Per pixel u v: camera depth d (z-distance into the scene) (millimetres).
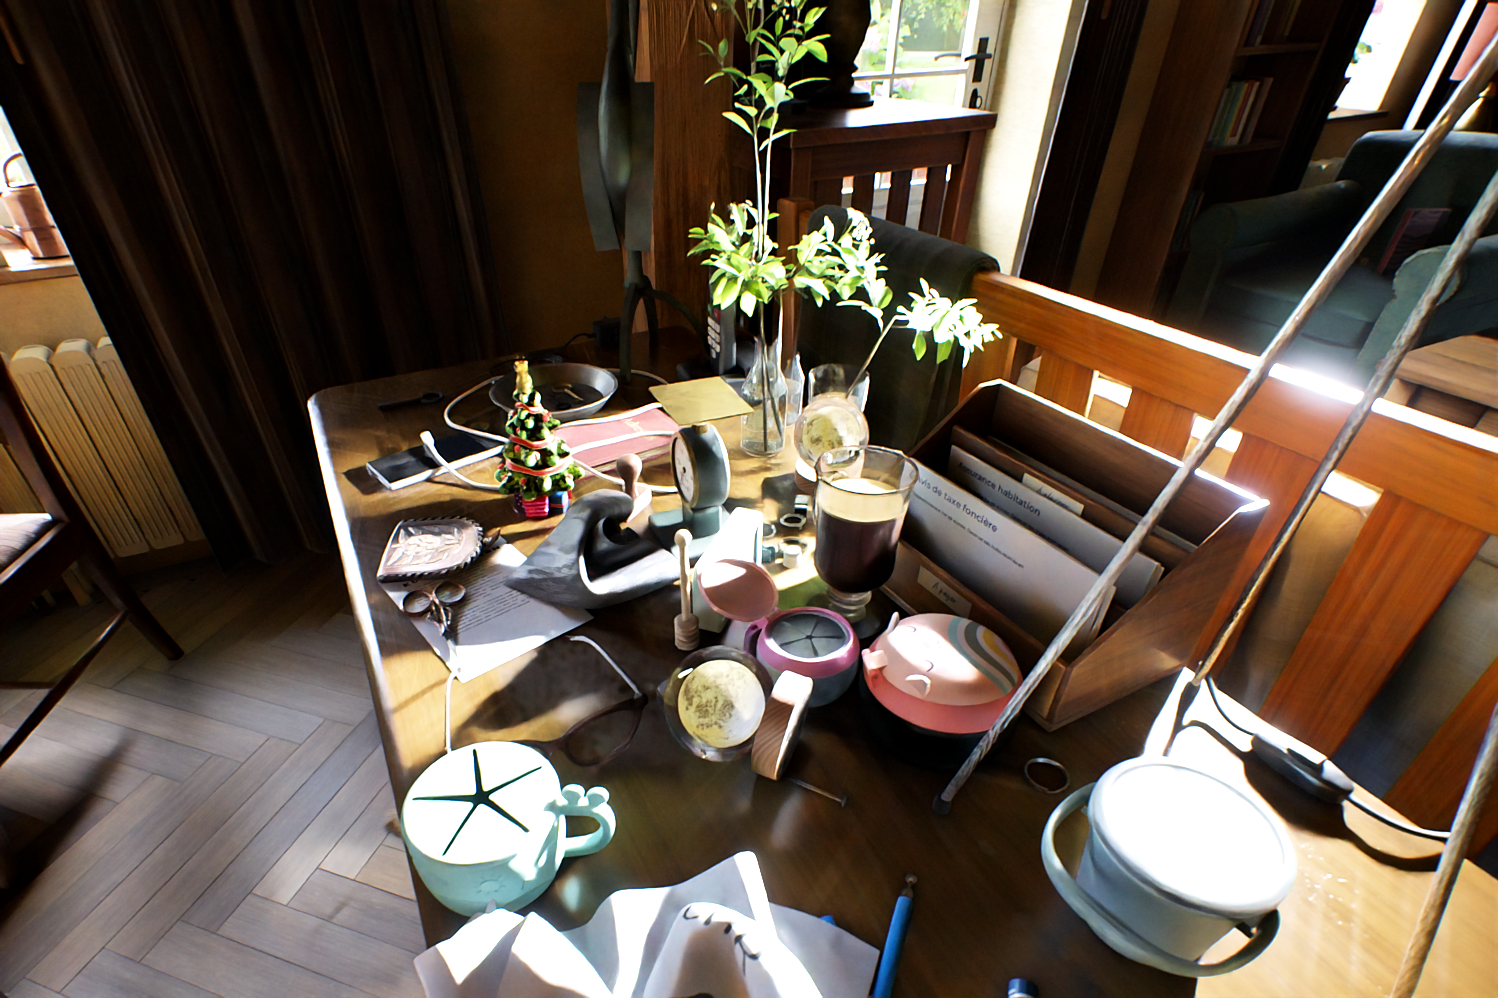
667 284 1481
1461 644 707
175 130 1512
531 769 459
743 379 992
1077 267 2998
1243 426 787
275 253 1690
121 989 1204
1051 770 533
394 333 1913
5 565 1381
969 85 2658
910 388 1176
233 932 1275
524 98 1883
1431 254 2122
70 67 1398
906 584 660
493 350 2027
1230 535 516
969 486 681
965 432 678
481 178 1938
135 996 1195
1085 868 435
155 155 1532
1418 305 346
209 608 1969
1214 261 2632
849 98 1680
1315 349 2454
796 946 429
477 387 1074
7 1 1347
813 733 564
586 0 1829
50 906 1318
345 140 1650
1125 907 404
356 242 1801
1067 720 562
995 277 1019
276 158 1647
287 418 1908
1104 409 975
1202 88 2537
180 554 2122
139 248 1581
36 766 1565
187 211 1582
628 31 917
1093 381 947
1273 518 801
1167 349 831
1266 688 963
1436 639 726
